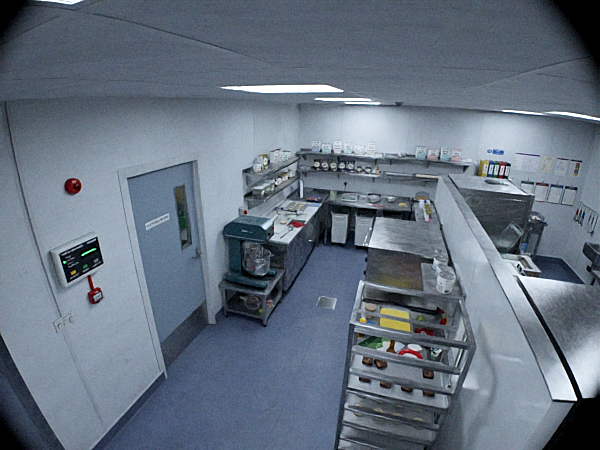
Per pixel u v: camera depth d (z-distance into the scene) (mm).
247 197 4086
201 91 1816
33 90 1010
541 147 4682
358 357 1769
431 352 2083
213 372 3036
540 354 911
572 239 4835
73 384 1918
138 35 396
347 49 526
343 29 389
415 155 5427
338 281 4702
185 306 3248
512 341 1115
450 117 5036
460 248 2223
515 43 375
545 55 412
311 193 6139
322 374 3033
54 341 1772
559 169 4680
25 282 1572
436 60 586
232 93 2097
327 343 3451
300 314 3941
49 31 317
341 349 3362
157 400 2686
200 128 2986
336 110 5634
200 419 2530
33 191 1567
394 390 1542
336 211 6128
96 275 2054
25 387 1571
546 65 490
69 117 1709
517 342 1070
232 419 2544
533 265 2733
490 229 3052
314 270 5015
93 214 1978
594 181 4282
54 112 1612
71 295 1875
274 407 2670
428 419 1651
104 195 2044
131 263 2362
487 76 752
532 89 931
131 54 531
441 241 2643
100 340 2131
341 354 3291
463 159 5175
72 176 1792
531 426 820
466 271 1971
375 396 1512
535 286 1284
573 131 4410
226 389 2845
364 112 5484
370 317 2482
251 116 3976
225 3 287
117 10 283
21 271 1545
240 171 3887
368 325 1354
